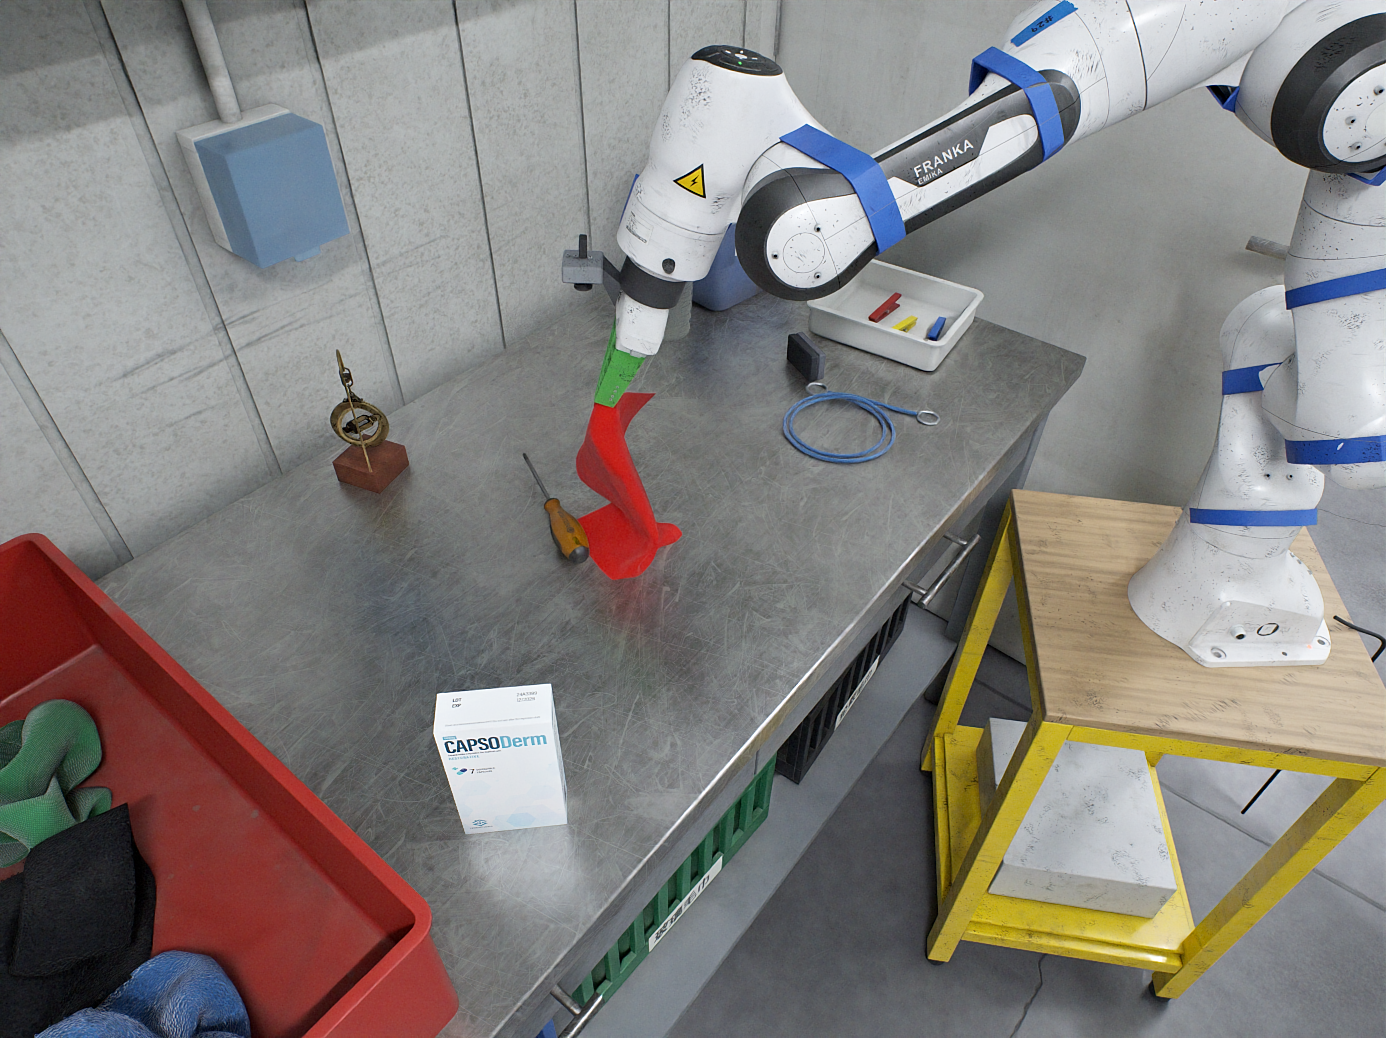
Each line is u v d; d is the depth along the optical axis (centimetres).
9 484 88.3
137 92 82.2
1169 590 106.0
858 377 126.2
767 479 110.0
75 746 79.5
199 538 101.1
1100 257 137.4
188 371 97.6
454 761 68.5
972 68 66.6
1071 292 143.2
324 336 109.1
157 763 80.0
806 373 124.2
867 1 140.5
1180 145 122.6
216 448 104.3
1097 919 138.7
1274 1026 141.9
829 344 132.3
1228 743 98.6
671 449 113.9
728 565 99.3
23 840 70.1
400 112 104.0
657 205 74.6
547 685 69.0
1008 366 128.8
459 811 73.4
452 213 116.1
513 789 72.2
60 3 75.0
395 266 112.8
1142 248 132.7
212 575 97.1
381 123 102.7
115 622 73.1
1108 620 109.9
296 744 82.1
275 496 106.4
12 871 72.7
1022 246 144.6
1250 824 166.9
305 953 68.5
